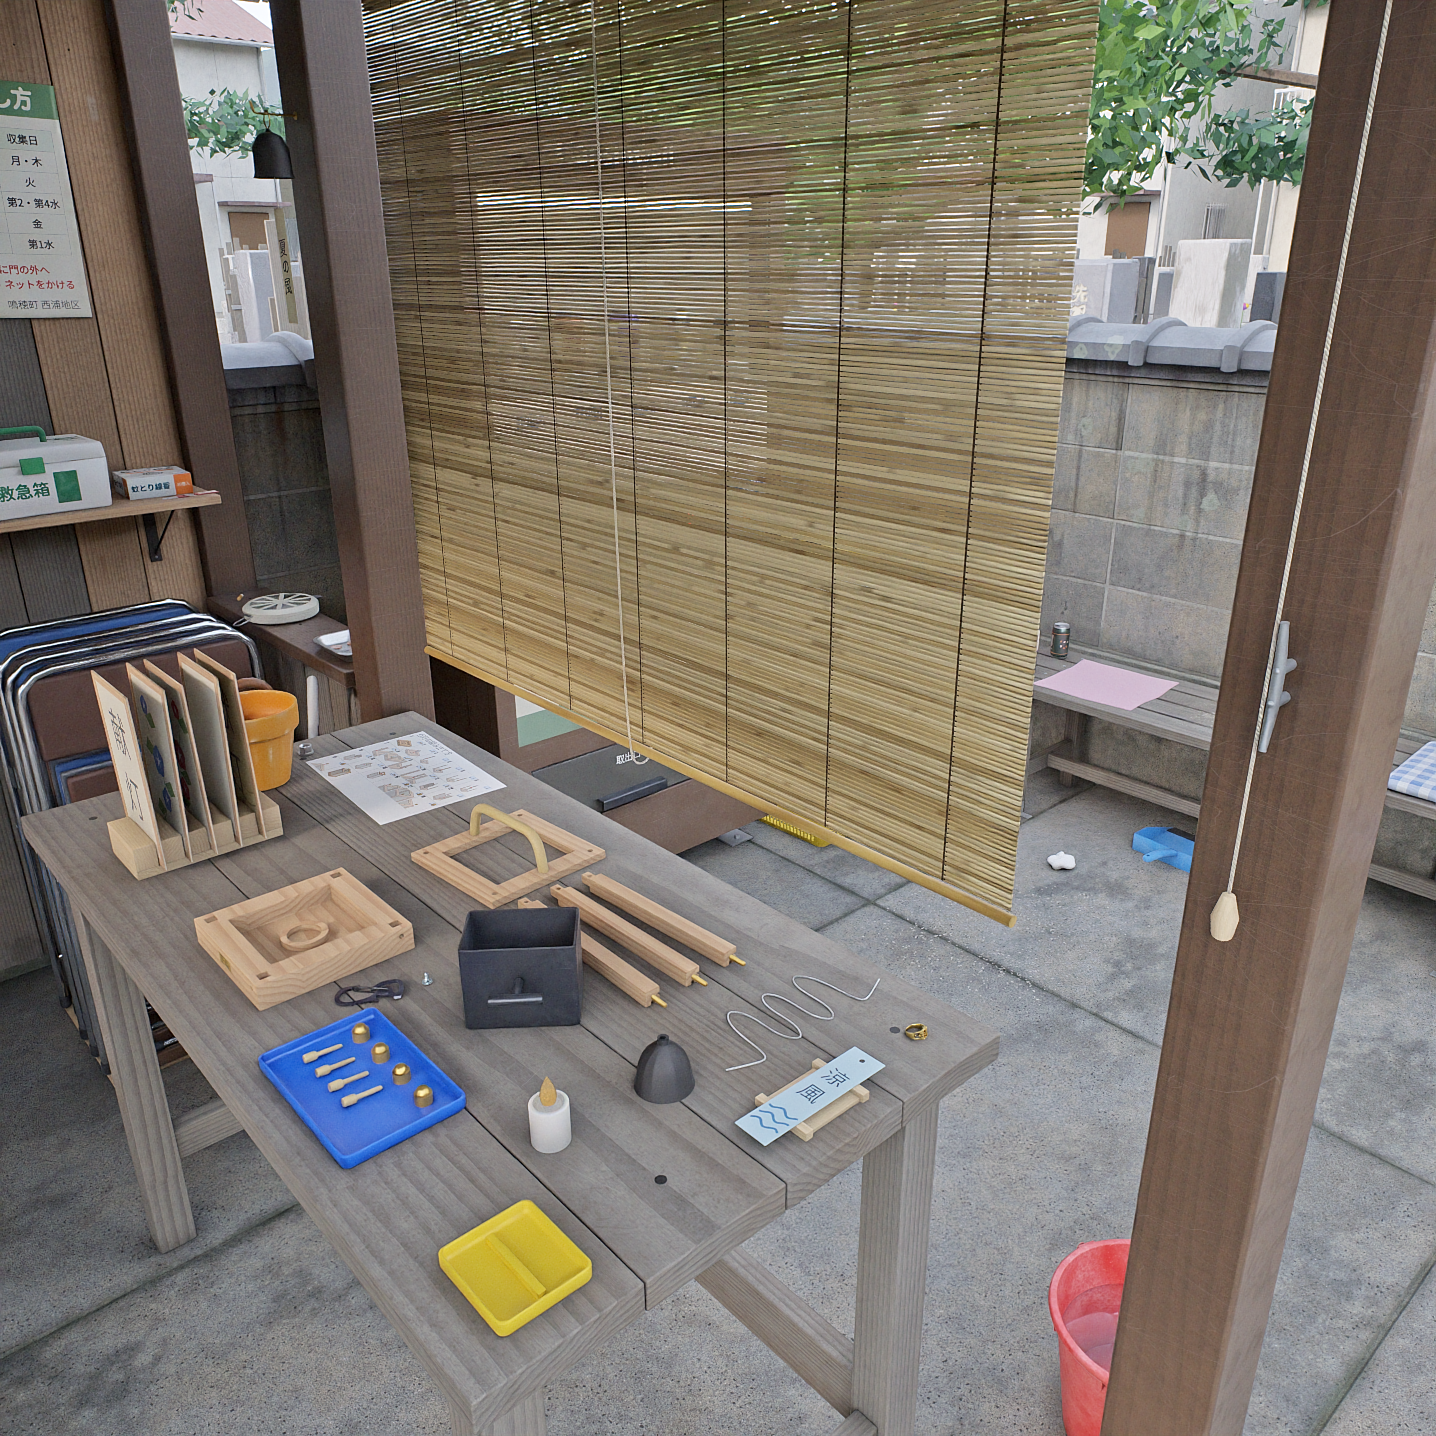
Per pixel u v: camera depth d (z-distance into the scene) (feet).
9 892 8.475
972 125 3.287
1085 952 9.289
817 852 10.867
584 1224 3.320
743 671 4.644
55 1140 7.379
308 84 5.752
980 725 3.805
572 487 5.205
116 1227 6.714
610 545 5.101
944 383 3.575
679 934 4.651
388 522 6.660
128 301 7.961
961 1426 5.545
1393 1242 6.557
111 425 8.096
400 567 6.786
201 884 5.118
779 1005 4.269
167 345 8.134
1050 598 12.151
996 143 3.246
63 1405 5.674
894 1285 4.456
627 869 5.220
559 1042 4.076
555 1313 3.032
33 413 7.764
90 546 8.214
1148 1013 8.540
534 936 4.321
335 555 9.927
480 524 5.863
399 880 5.140
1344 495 2.657
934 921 9.733
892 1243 4.399
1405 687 2.937
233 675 5.122
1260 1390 5.710
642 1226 3.302
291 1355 5.925
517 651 5.905
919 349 3.612
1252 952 3.114
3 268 7.438
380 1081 3.869
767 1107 3.705
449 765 6.292
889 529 3.884
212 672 5.341
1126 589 11.483
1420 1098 7.668
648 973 4.464
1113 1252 5.642
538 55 4.616
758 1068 3.939
